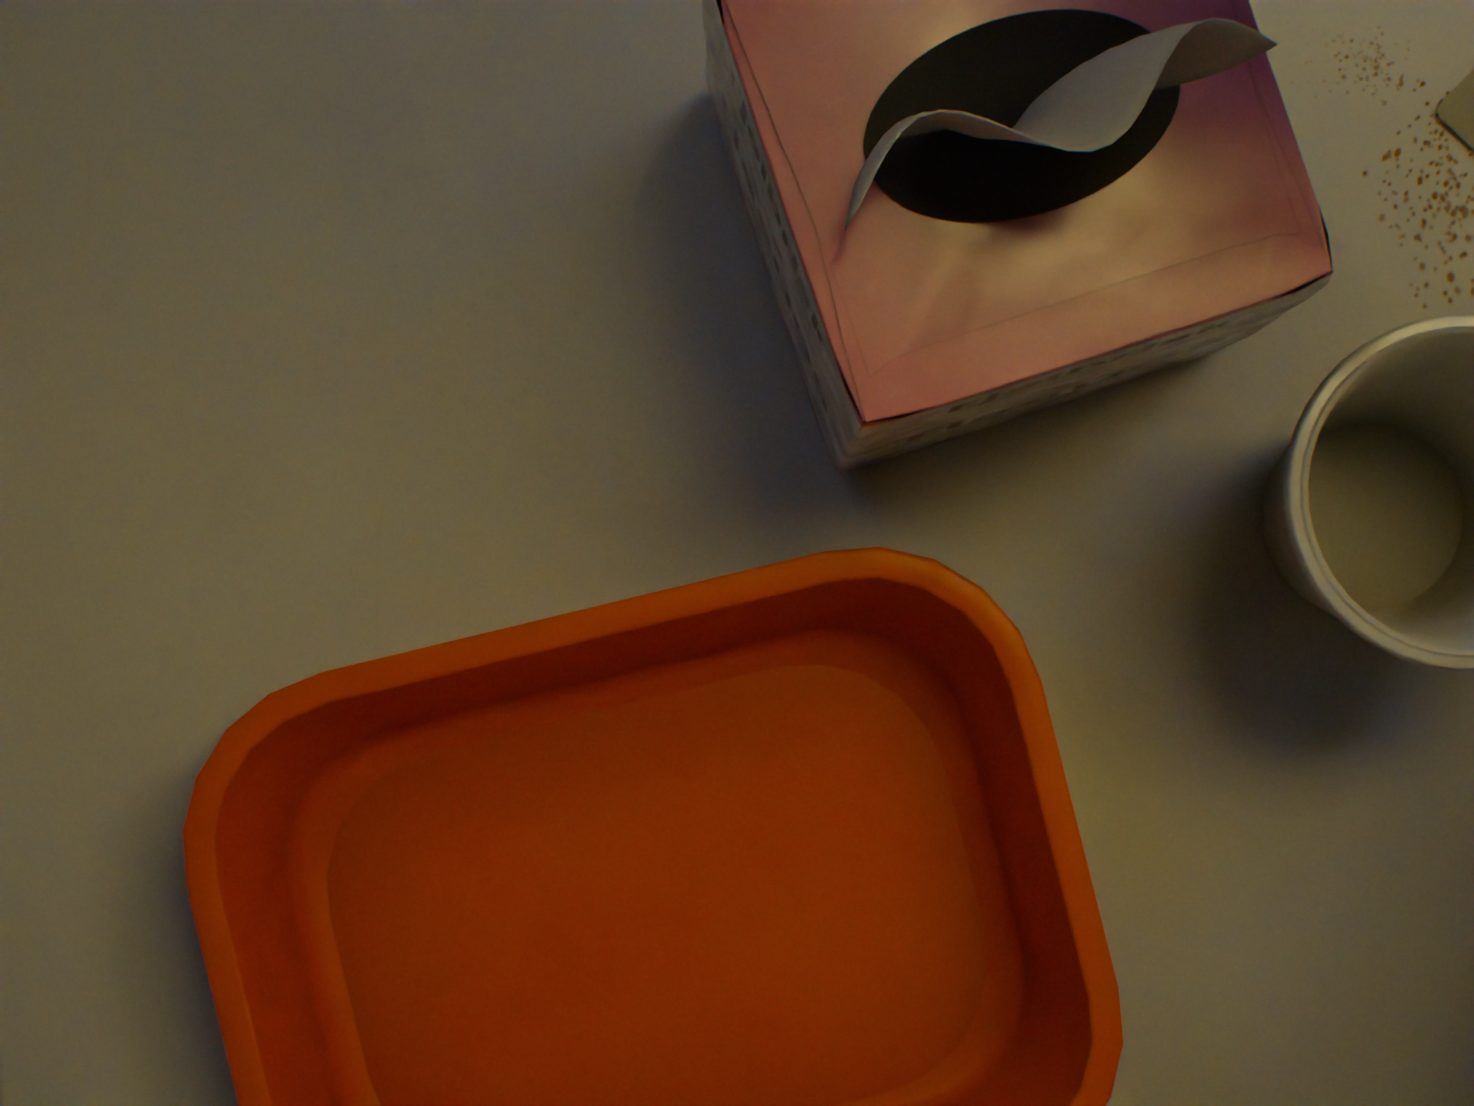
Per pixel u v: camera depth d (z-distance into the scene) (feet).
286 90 2.244
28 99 2.242
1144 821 2.227
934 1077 2.203
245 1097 2.067
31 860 2.219
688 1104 2.203
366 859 2.208
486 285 2.239
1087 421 2.239
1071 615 2.233
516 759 2.212
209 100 2.243
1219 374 2.241
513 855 2.209
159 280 2.237
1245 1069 2.220
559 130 2.244
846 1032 2.206
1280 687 2.232
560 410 2.236
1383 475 2.223
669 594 2.083
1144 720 2.230
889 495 2.235
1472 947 2.226
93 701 2.224
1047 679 2.231
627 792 2.212
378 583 2.229
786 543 2.233
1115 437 2.239
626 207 2.243
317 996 2.188
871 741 2.215
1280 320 2.243
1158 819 2.227
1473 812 2.230
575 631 2.082
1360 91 2.251
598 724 2.213
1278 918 2.225
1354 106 2.251
